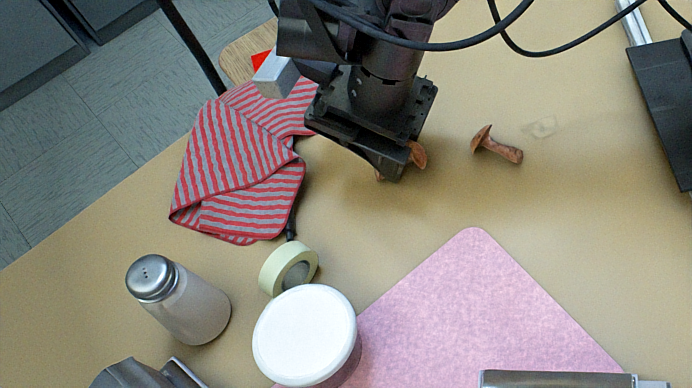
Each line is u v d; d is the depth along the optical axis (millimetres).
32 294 652
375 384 589
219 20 1926
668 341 601
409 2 481
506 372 518
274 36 1251
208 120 741
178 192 693
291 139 726
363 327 618
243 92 775
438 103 760
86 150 1693
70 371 608
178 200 688
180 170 708
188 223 687
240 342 617
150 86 1800
